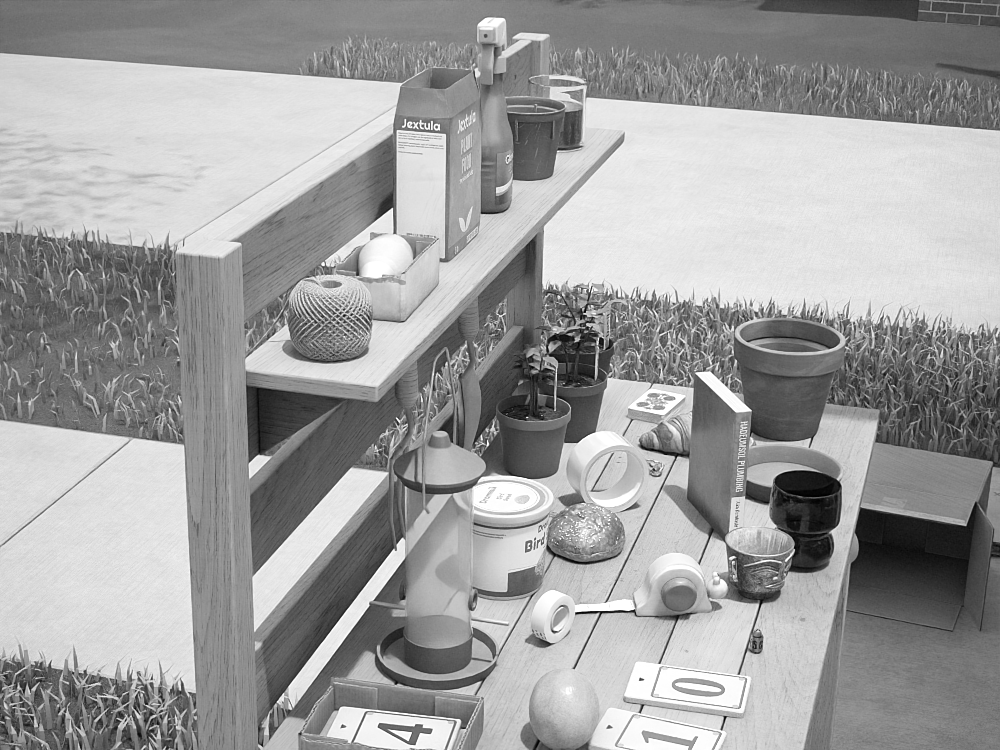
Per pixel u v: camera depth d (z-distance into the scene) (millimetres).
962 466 4076
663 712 1852
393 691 1814
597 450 2266
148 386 5131
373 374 1624
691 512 2307
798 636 2007
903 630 3887
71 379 5115
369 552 2092
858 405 5010
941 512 3848
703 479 2283
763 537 2118
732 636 2004
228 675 1696
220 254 1551
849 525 2279
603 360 2615
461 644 1904
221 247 1571
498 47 2089
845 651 3797
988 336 5554
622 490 2325
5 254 6318
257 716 1799
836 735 3487
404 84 1916
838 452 2500
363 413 2013
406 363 1675
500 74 2100
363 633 1995
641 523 2274
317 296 1630
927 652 3798
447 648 1896
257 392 1701
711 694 1871
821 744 2802
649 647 1978
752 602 2081
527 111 2327
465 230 1991
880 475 4019
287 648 1861
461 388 2273
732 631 2015
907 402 5034
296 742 1785
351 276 1755
